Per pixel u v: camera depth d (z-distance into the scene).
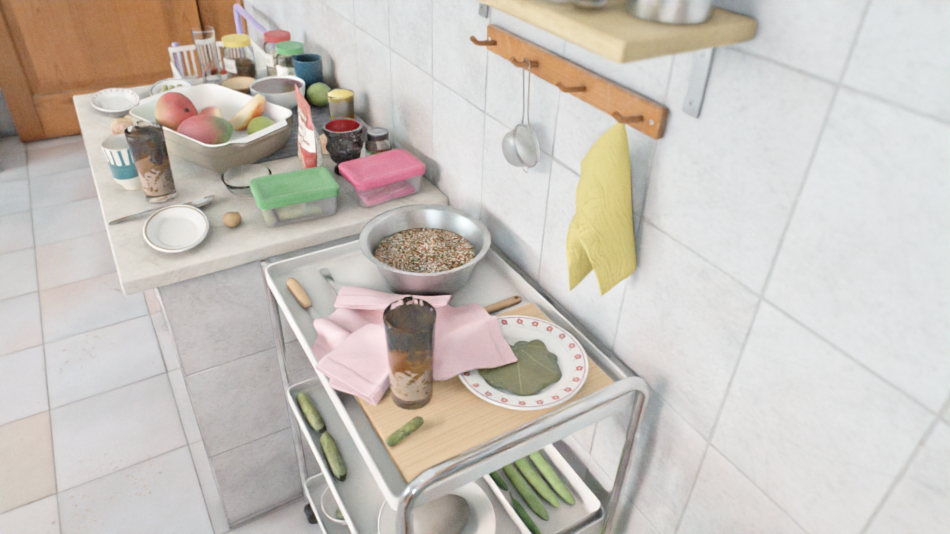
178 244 1.208
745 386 0.808
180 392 1.959
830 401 0.707
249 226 1.275
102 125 1.634
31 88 3.179
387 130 1.448
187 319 1.243
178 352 1.269
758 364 0.781
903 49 0.551
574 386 0.938
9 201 2.822
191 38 3.382
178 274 1.163
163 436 1.824
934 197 0.562
